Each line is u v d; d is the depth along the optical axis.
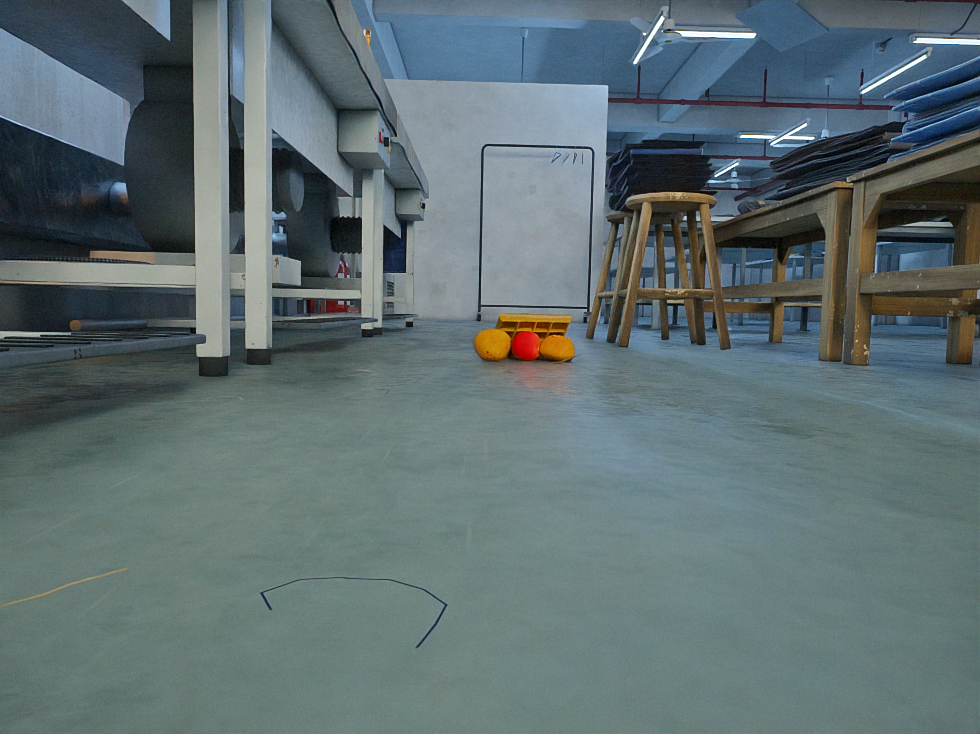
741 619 0.284
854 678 0.240
